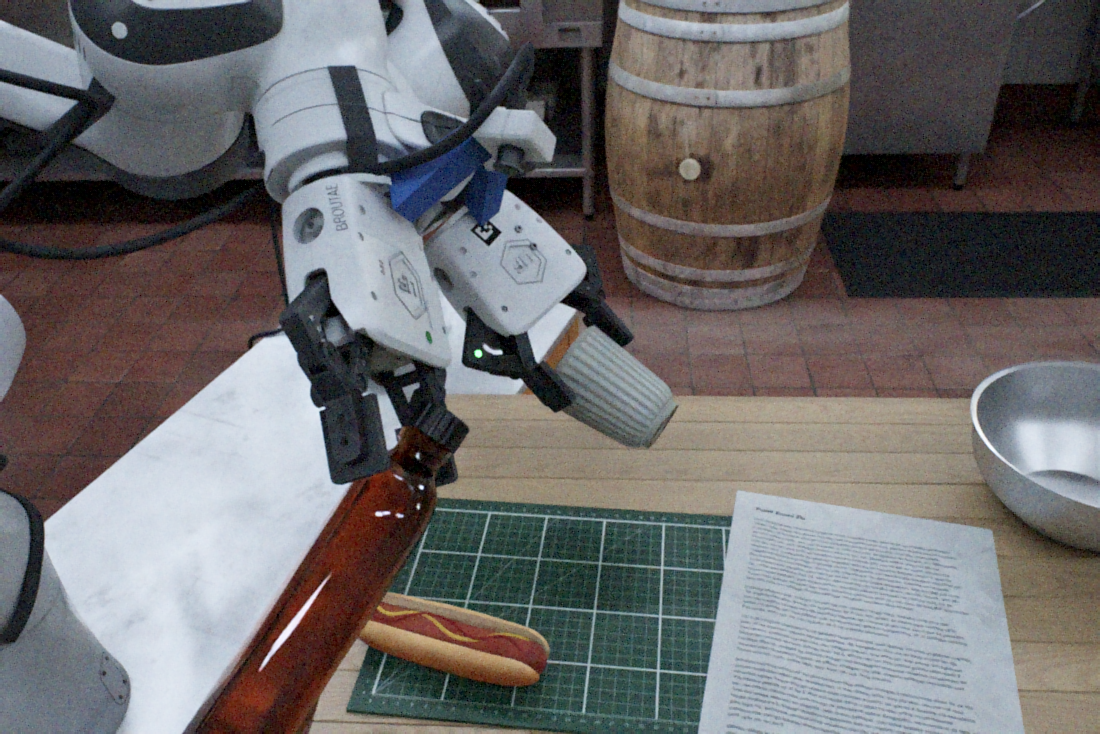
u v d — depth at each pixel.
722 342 2.667
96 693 0.783
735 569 0.750
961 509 0.802
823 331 2.698
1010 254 3.025
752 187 2.525
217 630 0.885
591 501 0.826
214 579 0.939
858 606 0.718
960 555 0.758
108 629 0.891
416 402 0.564
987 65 3.156
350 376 0.469
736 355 2.612
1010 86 3.935
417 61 0.771
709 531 0.787
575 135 3.497
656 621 0.710
